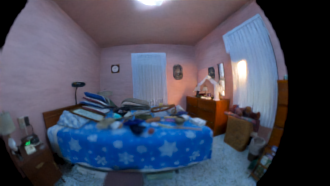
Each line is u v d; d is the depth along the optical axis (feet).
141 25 5.579
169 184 2.164
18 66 1.129
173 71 8.525
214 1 2.295
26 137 1.159
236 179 1.122
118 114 4.233
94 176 2.460
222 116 4.516
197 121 2.889
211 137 2.244
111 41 7.555
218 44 4.902
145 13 4.328
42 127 2.247
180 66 8.493
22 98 1.424
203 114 5.658
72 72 4.585
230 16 2.734
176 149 2.229
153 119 3.606
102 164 2.268
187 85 8.706
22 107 1.392
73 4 2.474
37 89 2.198
